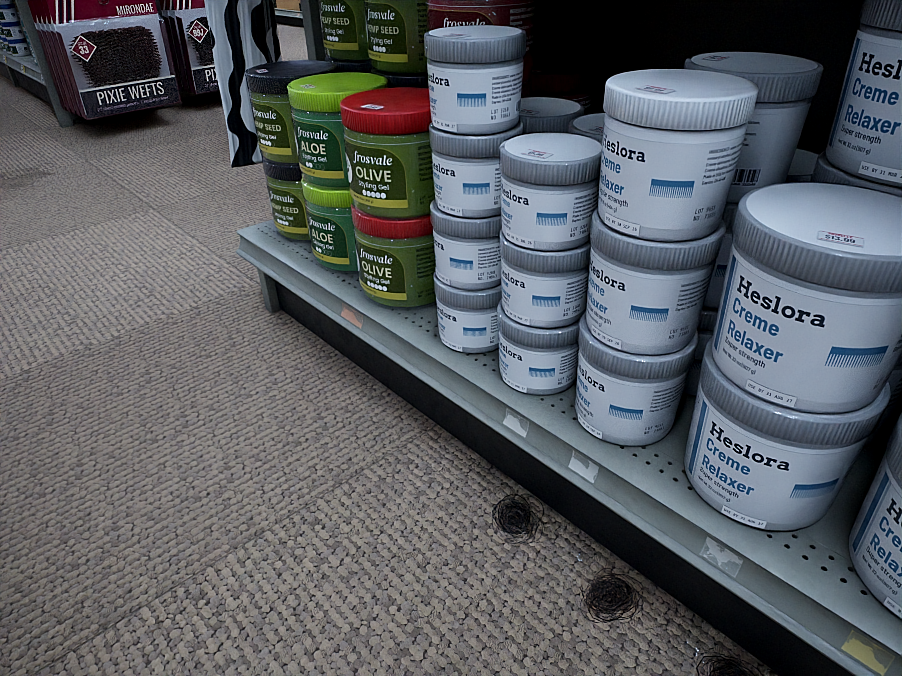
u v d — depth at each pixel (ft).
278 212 2.849
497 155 1.729
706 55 1.582
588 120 1.818
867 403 1.267
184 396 2.719
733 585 1.462
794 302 1.159
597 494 1.707
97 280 3.658
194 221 4.375
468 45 1.563
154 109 7.242
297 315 3.159
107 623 1.825
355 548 2.031
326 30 2.701
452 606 1.849
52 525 2.136
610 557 1.979
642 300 1.454
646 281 1.423
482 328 2.042
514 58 1.618
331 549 2.030
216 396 2.714
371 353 2.699
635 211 1.356
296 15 12.896
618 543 1.934
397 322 2.291
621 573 1.930
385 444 2.438
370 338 2.380
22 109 7.434
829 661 1.499
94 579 1.952
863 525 1.340
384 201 2.113
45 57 6.300
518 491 2.220
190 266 3.783
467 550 2.015
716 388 1.388
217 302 3.406
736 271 1.270
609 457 1.688
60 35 5.504
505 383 1.972
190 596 1.895
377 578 1.935
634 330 1.508
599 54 2.835
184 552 2.031
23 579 1.956
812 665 1.543
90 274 3.725
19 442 2.493
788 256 1.128
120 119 6.887
